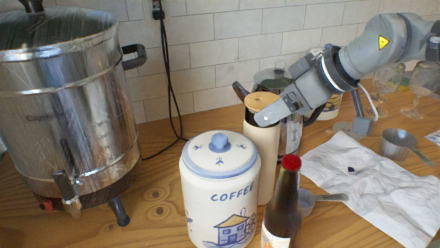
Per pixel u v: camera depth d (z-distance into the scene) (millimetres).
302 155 766
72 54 394
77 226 580
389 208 602
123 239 555
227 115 934
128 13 724
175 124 891
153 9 733
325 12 933
